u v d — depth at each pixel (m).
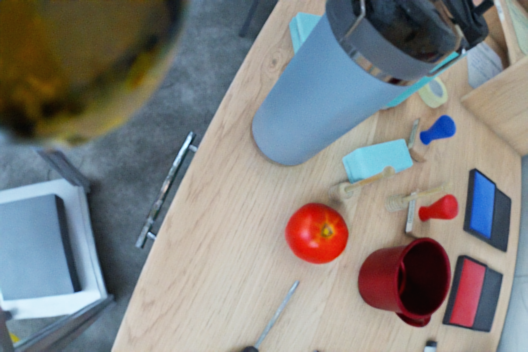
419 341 0.357
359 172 0.370
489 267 0.423
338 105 0.225
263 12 1.628
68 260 0.838
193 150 0.432
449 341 0.371
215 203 0.338
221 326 0.300
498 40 0.666
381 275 0.313
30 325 0.874
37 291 0.748
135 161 1.213
